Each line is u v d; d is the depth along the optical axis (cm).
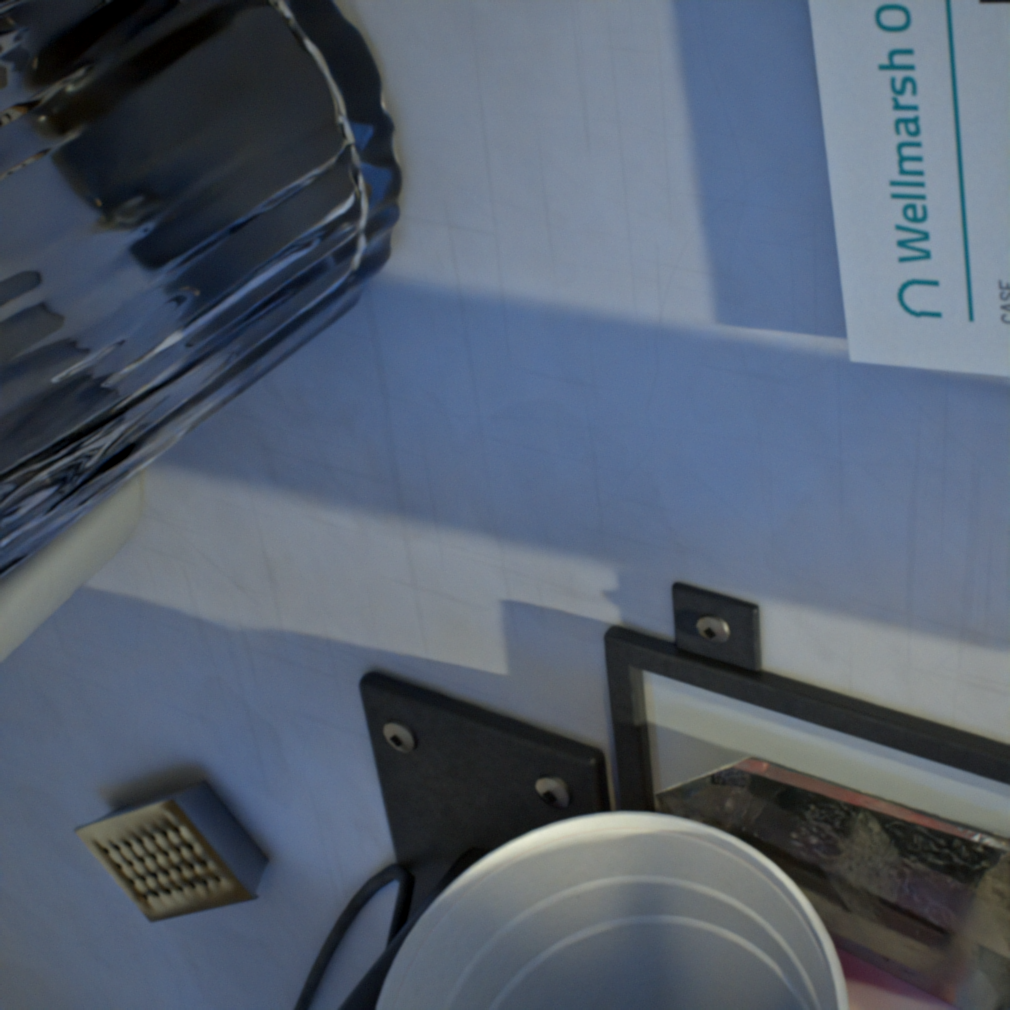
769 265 26.5
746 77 25.0
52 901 52.2
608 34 25.8
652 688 33.2
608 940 34.1
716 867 31.7
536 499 32.0
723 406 28.5
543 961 33.9
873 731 30.2
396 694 36.7
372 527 34.9
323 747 40.1
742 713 32.2
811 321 26.7
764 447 28.5
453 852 38.7
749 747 32.6
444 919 32.2
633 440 29.9
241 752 42.1
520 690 35.2
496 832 37.5
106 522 37.1
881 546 28.4
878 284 25.3
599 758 34.7
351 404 33.2
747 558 30.1
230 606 38.9
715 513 29.9
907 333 25.5
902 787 31.1
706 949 33.9
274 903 45.3
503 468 32.0
